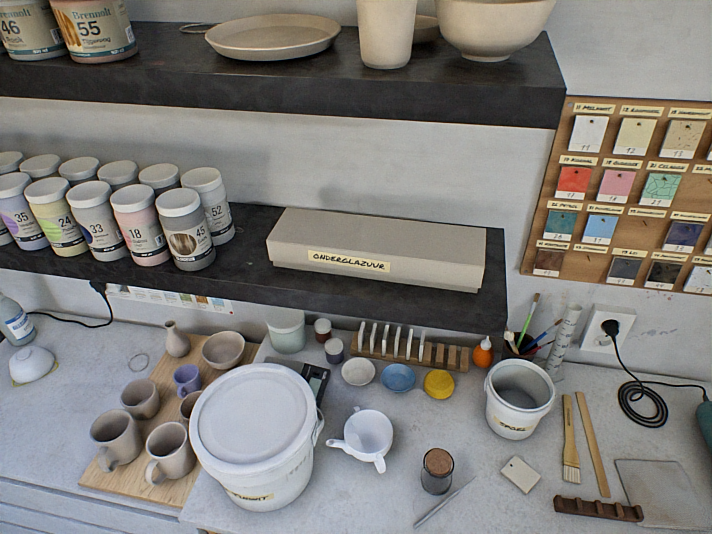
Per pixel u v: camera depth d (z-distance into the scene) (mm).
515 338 1104
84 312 1495
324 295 838
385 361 1168
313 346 1211
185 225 828
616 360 1138
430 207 979
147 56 684
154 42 743
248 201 1072
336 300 839
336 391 1104
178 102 657
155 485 1001
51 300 1492
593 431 1004
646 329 1060
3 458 1121
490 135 857
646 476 922
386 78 582
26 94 703
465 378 1122
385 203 997
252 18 755
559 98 547
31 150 1115
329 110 617
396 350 1143
